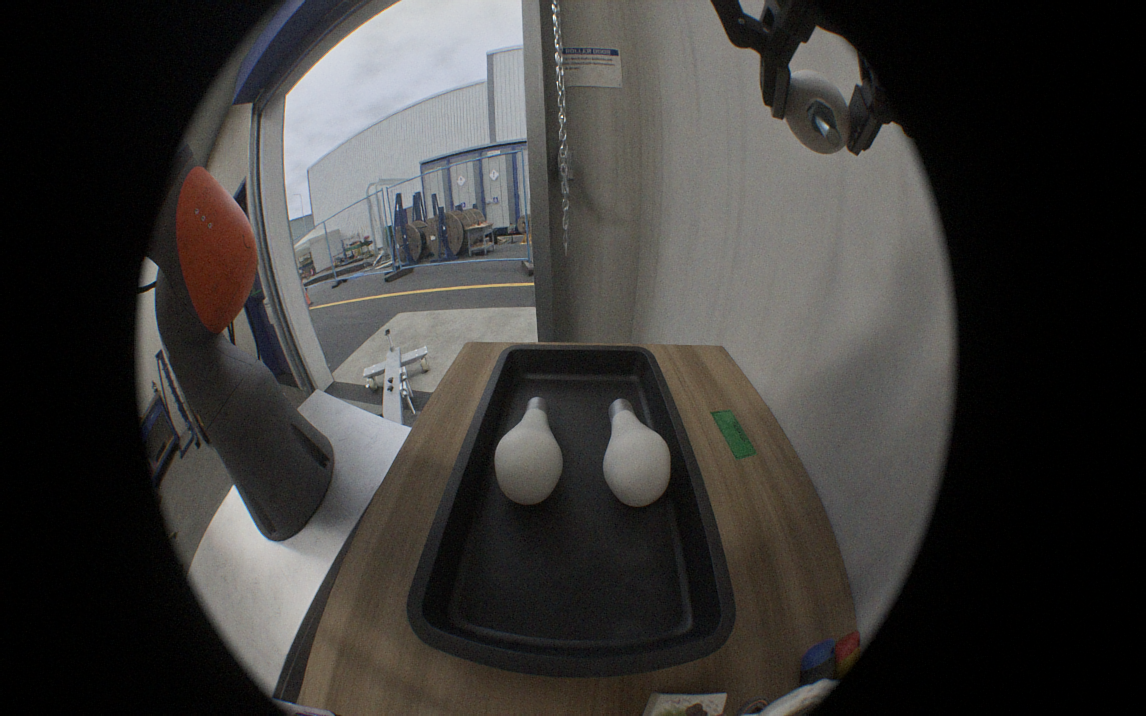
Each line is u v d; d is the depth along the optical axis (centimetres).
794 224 18.0
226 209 8.2
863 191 6.0
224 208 7.8
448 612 11.1
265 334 173.0
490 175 806.8
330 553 19.2
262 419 18.4
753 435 21.8
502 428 25.8
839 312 12.8
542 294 100.6
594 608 11.8
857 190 6.8
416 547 15.4
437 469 22.0
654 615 10.7
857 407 10.0
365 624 9.0
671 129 48.3
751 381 29.8
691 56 26.9
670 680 6.7
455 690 6.9
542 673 6.8
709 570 10.2
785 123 13.5
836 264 12.4
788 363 21.6
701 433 23.6
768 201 22.0
